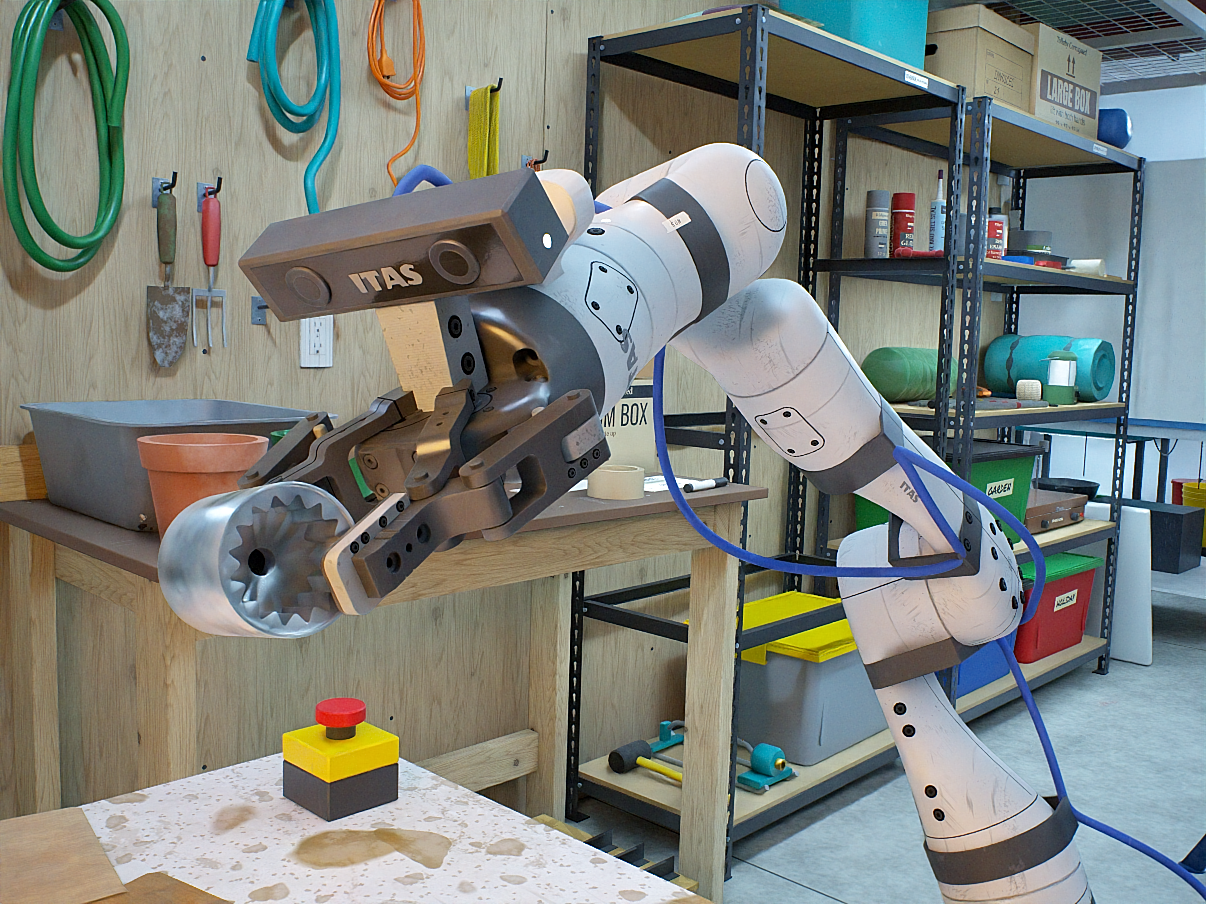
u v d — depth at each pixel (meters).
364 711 0.921
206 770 2.062
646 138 2.752
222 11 1.955
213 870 0.799
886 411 0.660
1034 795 0.734
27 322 1.772
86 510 1.625
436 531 0.358
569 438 0.379
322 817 0.888
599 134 2.637
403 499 0.356
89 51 1.778
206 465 1.381
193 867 0.802
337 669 2.249
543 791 2.560
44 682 1.713
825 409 0.630
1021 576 0.749
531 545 1.804
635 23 2.690
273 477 0.413
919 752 0.732
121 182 1.821
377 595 0.338
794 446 0.647
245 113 2.004
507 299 0.437
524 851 0.847
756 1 3.011
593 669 2.785
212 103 1.958
